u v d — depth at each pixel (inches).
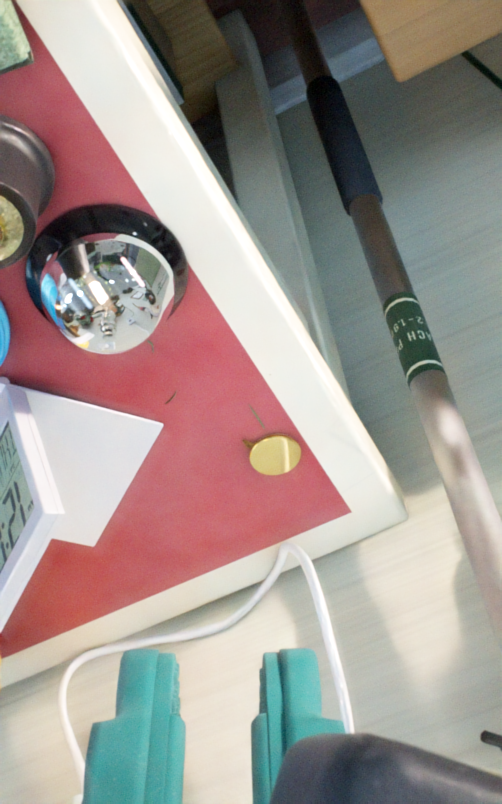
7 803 31.09
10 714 33.22
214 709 30.03
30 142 21.83
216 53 46.31
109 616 31.27
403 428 33.68
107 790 7.67
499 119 41.83
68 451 27.07
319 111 39.16
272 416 27.28
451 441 28.29
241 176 41.04
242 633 31.30
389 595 29.91
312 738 3.43
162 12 45.01
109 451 27.26
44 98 21.62
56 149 22.31
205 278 24.59
